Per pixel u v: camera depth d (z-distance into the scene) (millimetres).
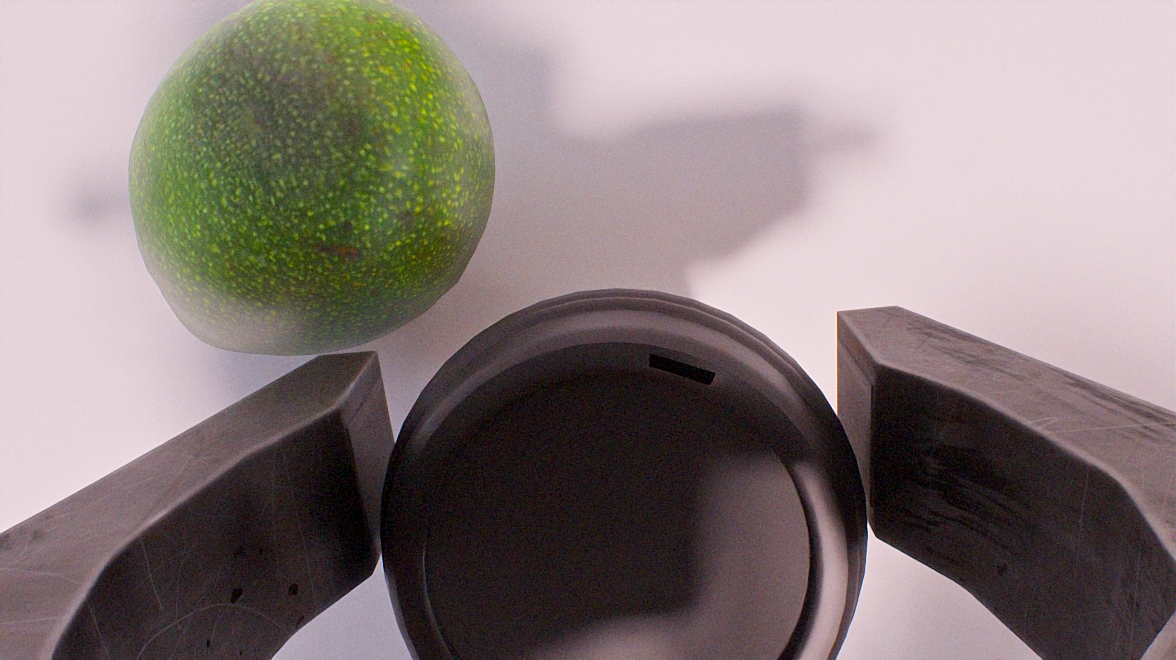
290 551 104
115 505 89
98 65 212
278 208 132
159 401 217
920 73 201
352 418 113
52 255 216
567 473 104
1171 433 82
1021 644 208
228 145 132
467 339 211
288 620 105
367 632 218
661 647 106
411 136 135
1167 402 202
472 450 105
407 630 106
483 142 153
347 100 131
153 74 212
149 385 217
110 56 212
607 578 105
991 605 97
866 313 121
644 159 206
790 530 103
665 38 204
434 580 107
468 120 147
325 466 107
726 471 102
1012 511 91
